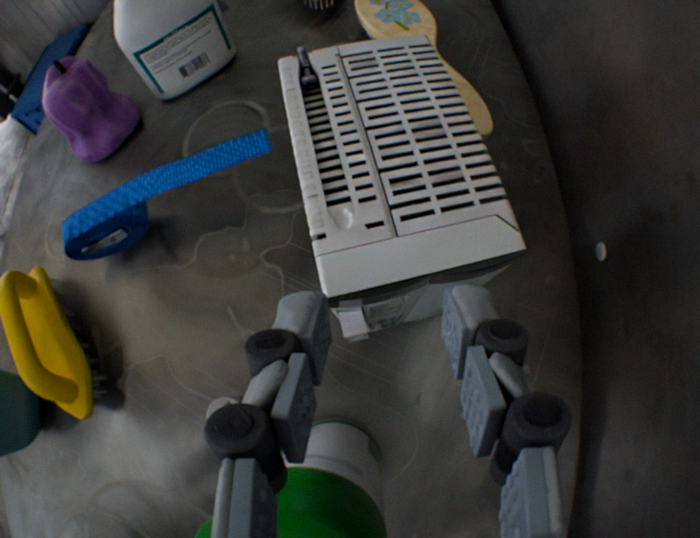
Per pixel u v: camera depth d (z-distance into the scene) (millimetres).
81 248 257
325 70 145
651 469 145
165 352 270
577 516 217
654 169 164
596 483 205
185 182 242
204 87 338
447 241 123
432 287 141
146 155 320
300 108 140
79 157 309
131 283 287
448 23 345
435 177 129
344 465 142
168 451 249
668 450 135
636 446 168
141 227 274
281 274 281
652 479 141
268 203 296
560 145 293
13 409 208
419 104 137
